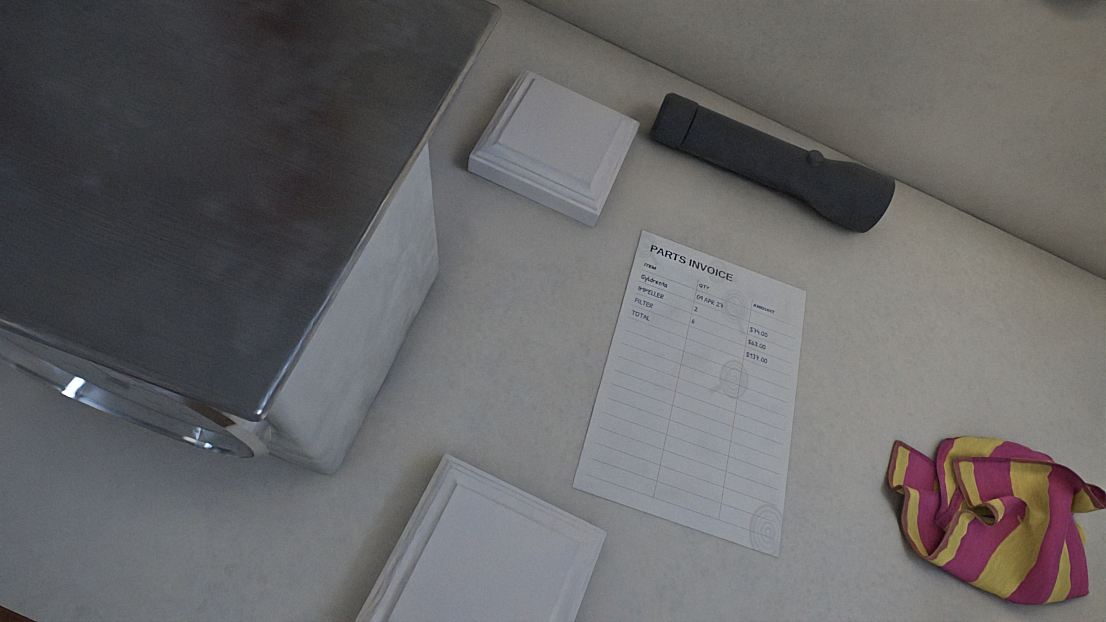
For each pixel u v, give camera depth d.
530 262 0.430
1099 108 0.442
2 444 0.315
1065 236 0.536
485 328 0.401
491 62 0.502
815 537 0.390
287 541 0.325
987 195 0.531
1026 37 0.423
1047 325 0.513
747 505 0.388
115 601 0.298
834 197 0.477
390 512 0.342
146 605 0.300
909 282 0.499
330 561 0.325
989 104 0.469
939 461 0.429
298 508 0.333
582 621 0.340
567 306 0.421
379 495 0.344
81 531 0.307
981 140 0.494
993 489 0.416
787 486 0.400
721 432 0.406
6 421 0.320
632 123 0.480
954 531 0.398
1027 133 0.476
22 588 0.293
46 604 0.292
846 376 0.447
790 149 0.478
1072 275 0.546
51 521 0.306
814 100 0.519
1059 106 0.451
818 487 0.405
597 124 0.463
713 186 0.497
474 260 0.421
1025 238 0.552
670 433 0.397
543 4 0.540
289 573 0.319
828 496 0.404
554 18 0.540
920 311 0.489
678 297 0.443
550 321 0.414
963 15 0.426
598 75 0.522
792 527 0.389
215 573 0.312
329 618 0.314
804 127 0.544
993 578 0.395
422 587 0.306
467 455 0.364
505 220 0.440
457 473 0.337
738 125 0.479
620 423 0.393
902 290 0.494
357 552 0.330
